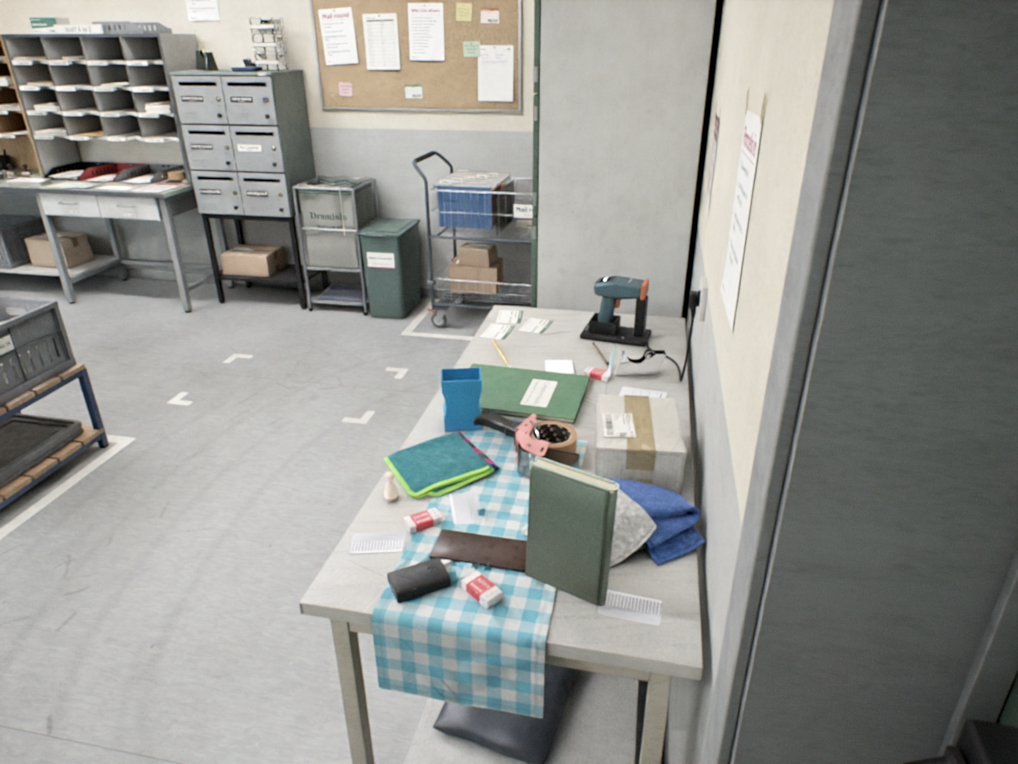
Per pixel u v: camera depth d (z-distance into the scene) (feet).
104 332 13.910
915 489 1.807
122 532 8.256
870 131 1.482
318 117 14.435
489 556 3.641
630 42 6.167
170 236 14.148
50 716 6.029
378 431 10.320
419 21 13.177
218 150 13.778
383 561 3.660
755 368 2.608
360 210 14.116
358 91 13.988
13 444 9.210
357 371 12.190
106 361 12.654
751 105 3.422
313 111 14.404
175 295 15.894
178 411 10.929
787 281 1.874
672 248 6.857
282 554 7.875
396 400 11.200
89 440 9.651
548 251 7.137
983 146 1.451
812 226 1.636
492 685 3.329
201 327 14.114
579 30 6.212
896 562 1.909
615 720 5.020
